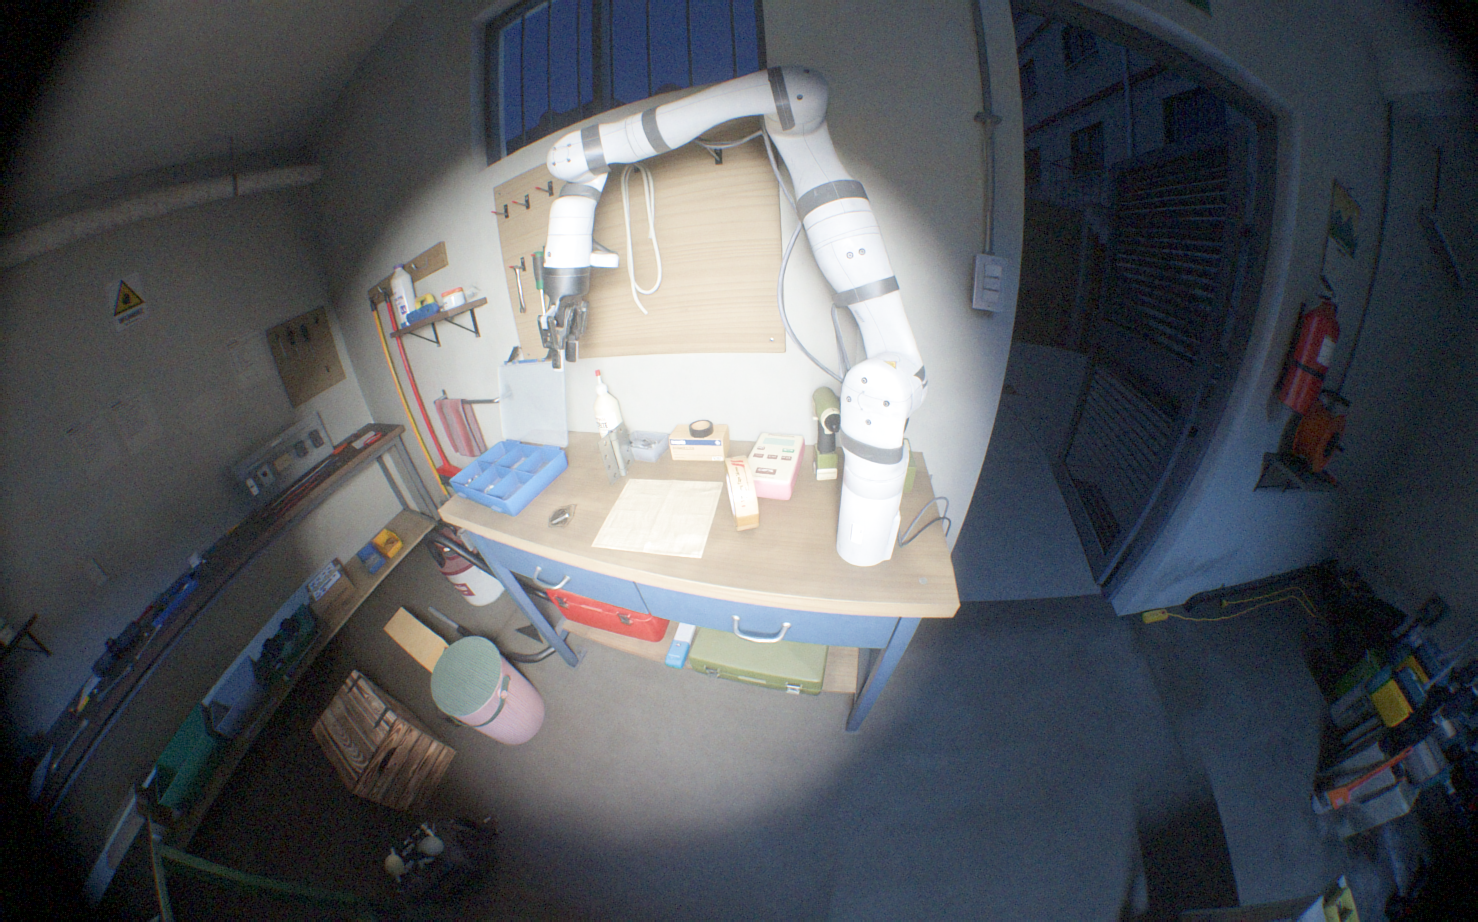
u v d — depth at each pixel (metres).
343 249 0.843
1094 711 0.748
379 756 0.440
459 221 0.741
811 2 0.360
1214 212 0.437
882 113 0.488
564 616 1.167
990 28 0.305
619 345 0.863
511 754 0.794
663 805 0.736
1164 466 0.872
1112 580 1.121
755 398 0.887
